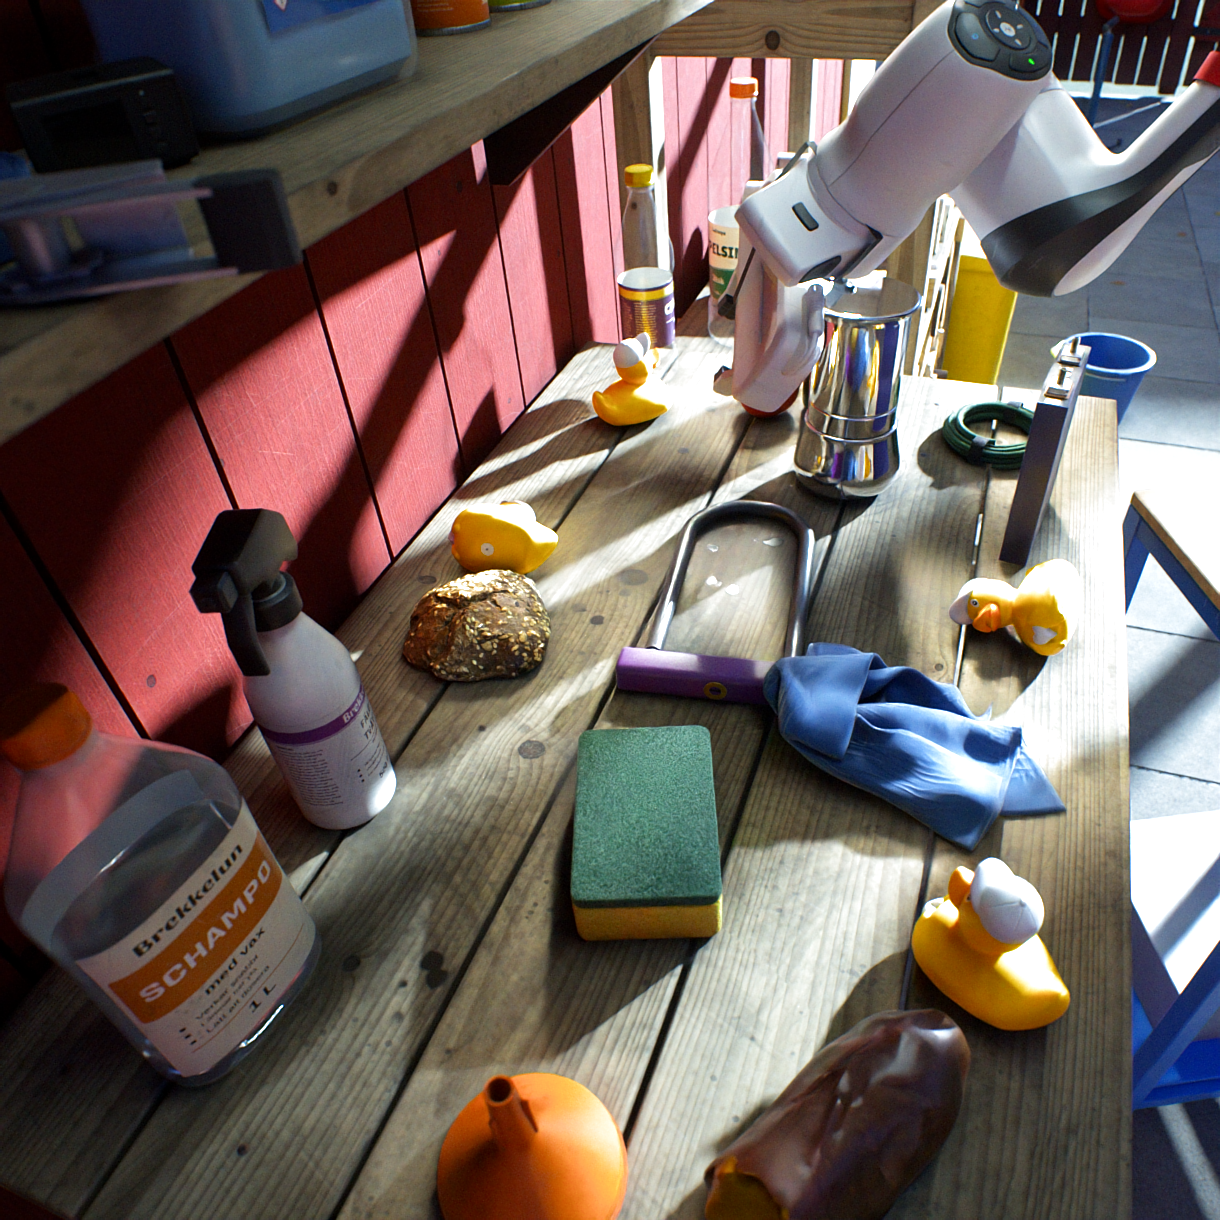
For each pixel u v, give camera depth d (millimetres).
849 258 632
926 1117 423
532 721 687
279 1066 507
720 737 665
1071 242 591
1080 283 627
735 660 684
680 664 684
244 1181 463
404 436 844
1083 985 511
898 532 829
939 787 593
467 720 692
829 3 899
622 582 800
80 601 552
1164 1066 1059
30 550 521
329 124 435
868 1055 436
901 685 657
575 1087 472
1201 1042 1173
